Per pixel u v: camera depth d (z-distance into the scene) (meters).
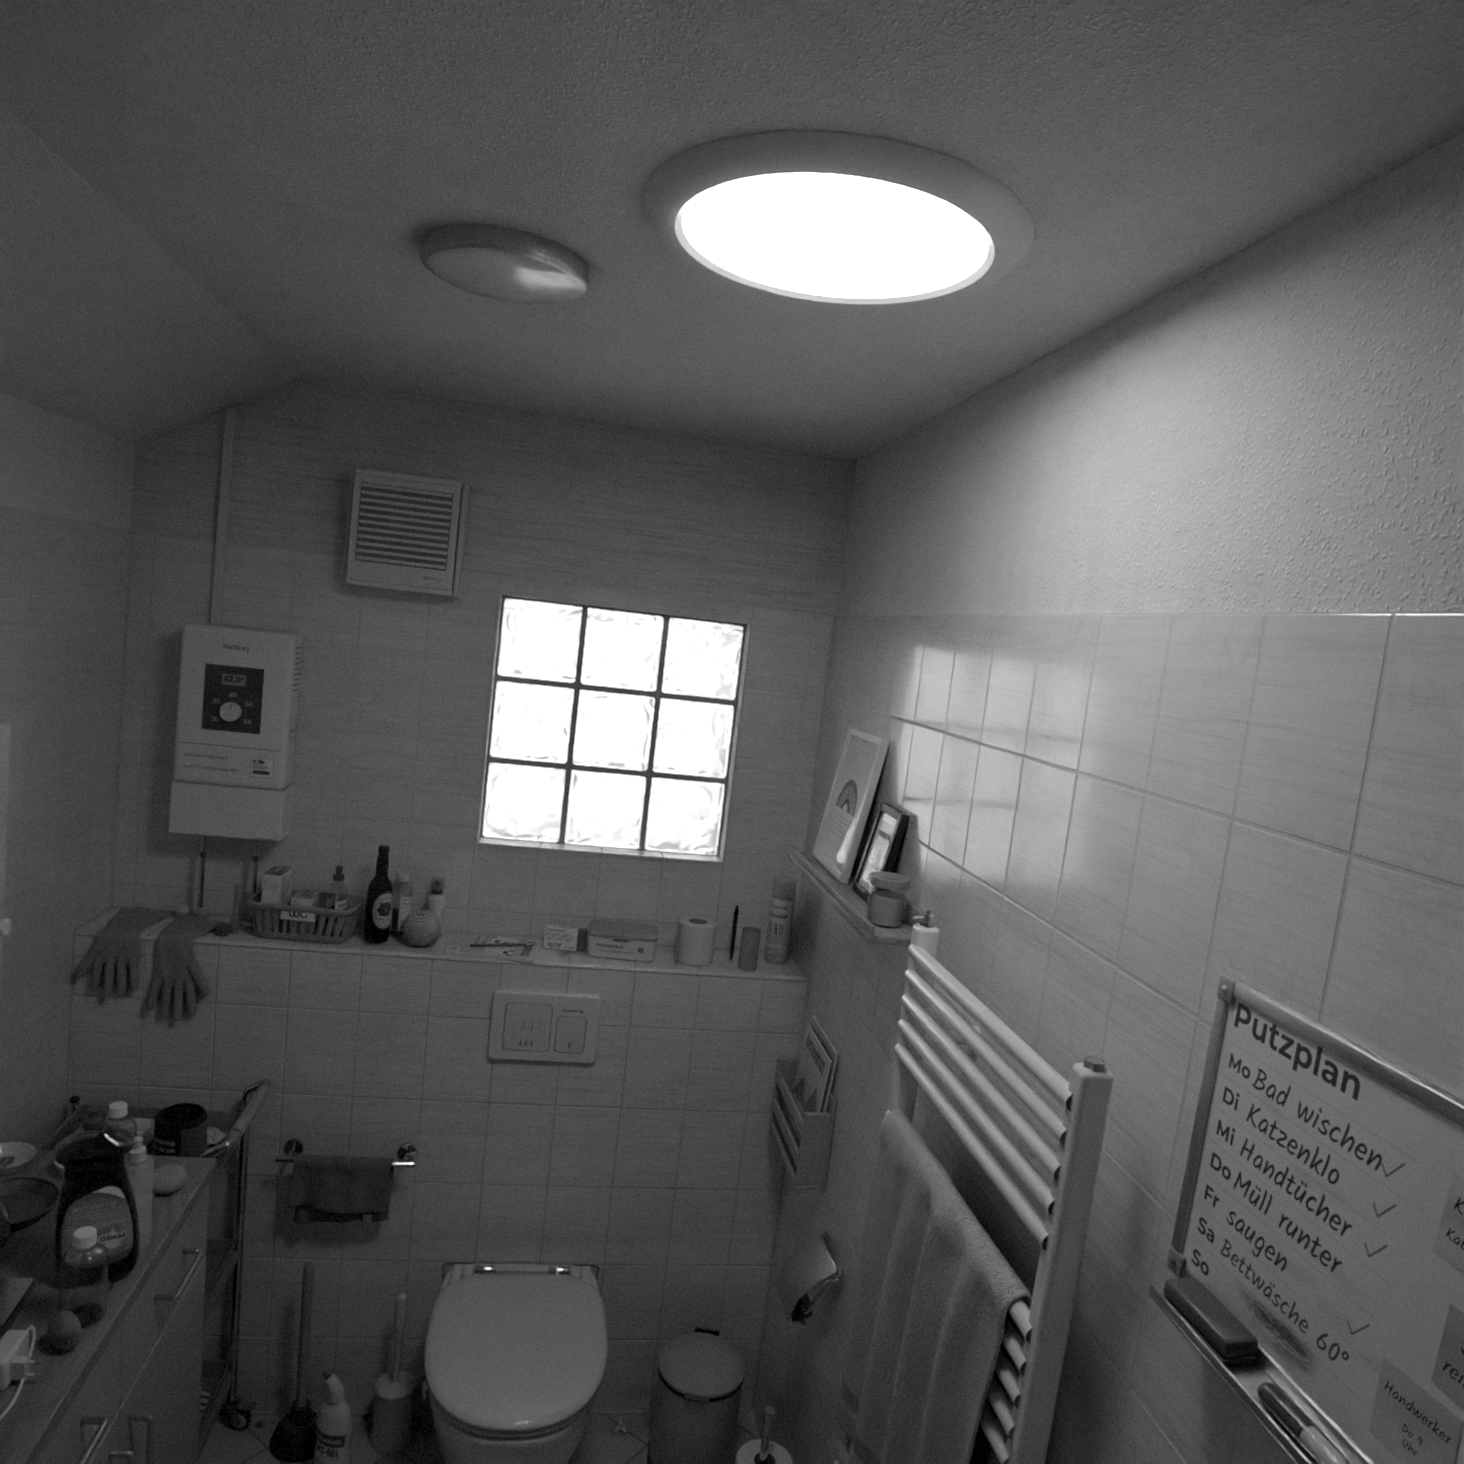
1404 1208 0.714
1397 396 0.813
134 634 2.221
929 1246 1.293
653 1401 2.446
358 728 2.323
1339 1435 0.739
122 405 1.931
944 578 1.793
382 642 2.310
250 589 2.250
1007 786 1.450
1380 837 0.783
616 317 1.531
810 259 1.139
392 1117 2.259
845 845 2.042
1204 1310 0.862
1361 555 0.838
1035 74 0.772
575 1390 1.909
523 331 1.664
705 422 2.223
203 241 1.378
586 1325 2.094
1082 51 0.734
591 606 2.432
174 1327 1.711
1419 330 0.795
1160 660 1.105
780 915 2.444
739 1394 2.254
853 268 1.151
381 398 2.254
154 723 2.249
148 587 2.215
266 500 2.239
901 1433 1.316
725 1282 2.442
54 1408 1.239
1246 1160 0.881
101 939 2.100
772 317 1.447
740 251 1.148
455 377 2.056
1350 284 0.876
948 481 1.819
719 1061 2.370
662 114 0.903
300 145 1.044
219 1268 2.099
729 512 2.410
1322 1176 0.793
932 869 1.699
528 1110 2.309
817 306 1.377
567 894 2.448
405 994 2.232
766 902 2.532
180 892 2.300
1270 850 0.905
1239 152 0.845
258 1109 2.209
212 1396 2.175
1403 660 0.777
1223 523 1.027
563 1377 1.935
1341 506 0.865
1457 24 0.644
